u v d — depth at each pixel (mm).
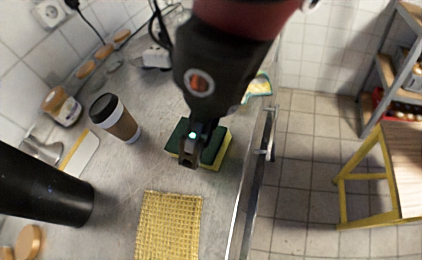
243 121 339
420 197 429
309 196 1092
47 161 247
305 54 1241
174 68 122
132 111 351
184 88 129
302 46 1187
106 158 287
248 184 417
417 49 632
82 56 395
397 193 443
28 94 240
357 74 1319
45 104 246
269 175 1158
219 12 106
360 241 945
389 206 1049
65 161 262
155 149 304
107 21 454
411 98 885
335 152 1250
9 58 176
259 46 132
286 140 1292
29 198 118
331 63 1275
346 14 938
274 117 479
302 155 1235
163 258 206
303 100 1486
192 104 180
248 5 102
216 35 110
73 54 358
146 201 248
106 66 459
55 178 167
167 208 244
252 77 167
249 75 164
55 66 306
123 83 405
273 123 469
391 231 965
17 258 132
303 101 1481
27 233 162
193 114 196
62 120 293
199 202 255
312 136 1313
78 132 318
